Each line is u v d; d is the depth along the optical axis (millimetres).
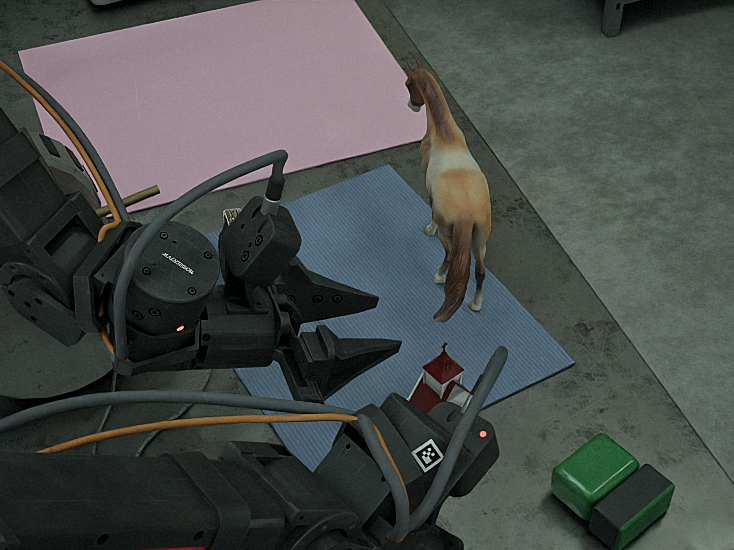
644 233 2577
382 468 653
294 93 1342
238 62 1384
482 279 1076
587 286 1134
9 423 662
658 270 2498
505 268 1152
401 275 1140
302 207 1208
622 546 928
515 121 2849
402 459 677
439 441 683
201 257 786
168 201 1217
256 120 1309
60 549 491
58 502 495
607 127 2831
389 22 1445
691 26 3123
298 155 1267
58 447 638
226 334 837
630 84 2949
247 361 856
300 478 645
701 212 2622
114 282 791
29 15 1459
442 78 2970
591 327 1098
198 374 1061
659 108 2881
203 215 1206
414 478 677
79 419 1027
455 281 1034
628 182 2693
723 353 2338
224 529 565
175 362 822
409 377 1052
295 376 845
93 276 789
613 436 1011
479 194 1039
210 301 841
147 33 1426
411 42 1416
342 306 929
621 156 2757
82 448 1005
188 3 1476
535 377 1052
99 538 511
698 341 2360
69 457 534
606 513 917
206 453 1001
